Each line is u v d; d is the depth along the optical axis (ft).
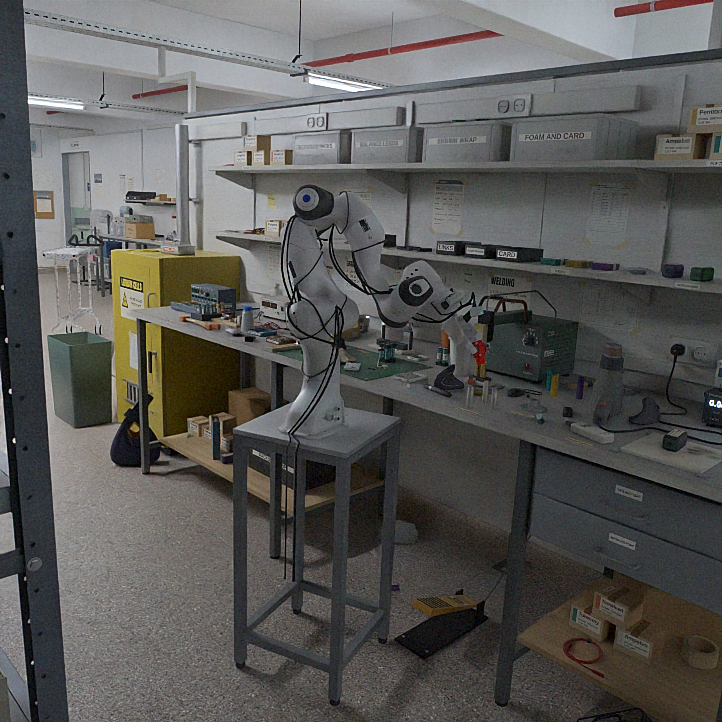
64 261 41.854
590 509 5.870
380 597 7.658
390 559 7.532
